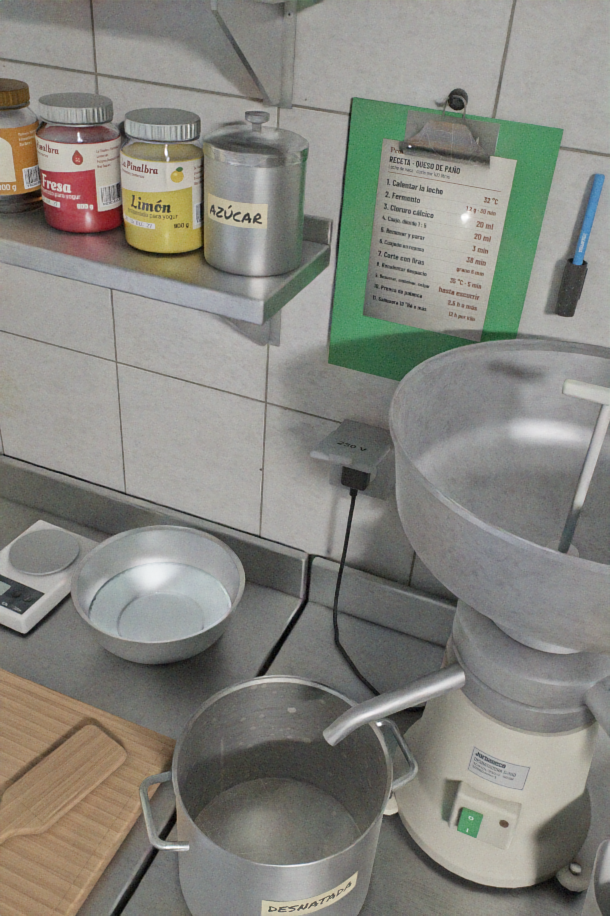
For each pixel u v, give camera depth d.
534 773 0.860
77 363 1.283
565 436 0.920
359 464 1.004
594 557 0.842
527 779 0.864
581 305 0.941
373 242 0.986
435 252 0.963
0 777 0.992
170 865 0.940
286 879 0.773
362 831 0.978
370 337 1.050
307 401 1.152
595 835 1.004
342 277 1.025
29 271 1.227
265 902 0.796
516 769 0.859
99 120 0.932
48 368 1.312
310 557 1.299
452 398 0.871
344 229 0.993
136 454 1.332
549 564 0.610
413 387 0.805
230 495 1.298
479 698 0.845
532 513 0.896
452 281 0.973
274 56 0.907
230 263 0.908
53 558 1.280
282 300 0.912
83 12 0.993
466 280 0.966
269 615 1.271
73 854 0.919
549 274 0.937
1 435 1.437
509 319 0.970
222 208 0.879
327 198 0.993
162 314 1.173
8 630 1.212
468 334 0.997
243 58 0.850
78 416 1.340
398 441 0.702
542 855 0.923
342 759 0.971
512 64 0.846
